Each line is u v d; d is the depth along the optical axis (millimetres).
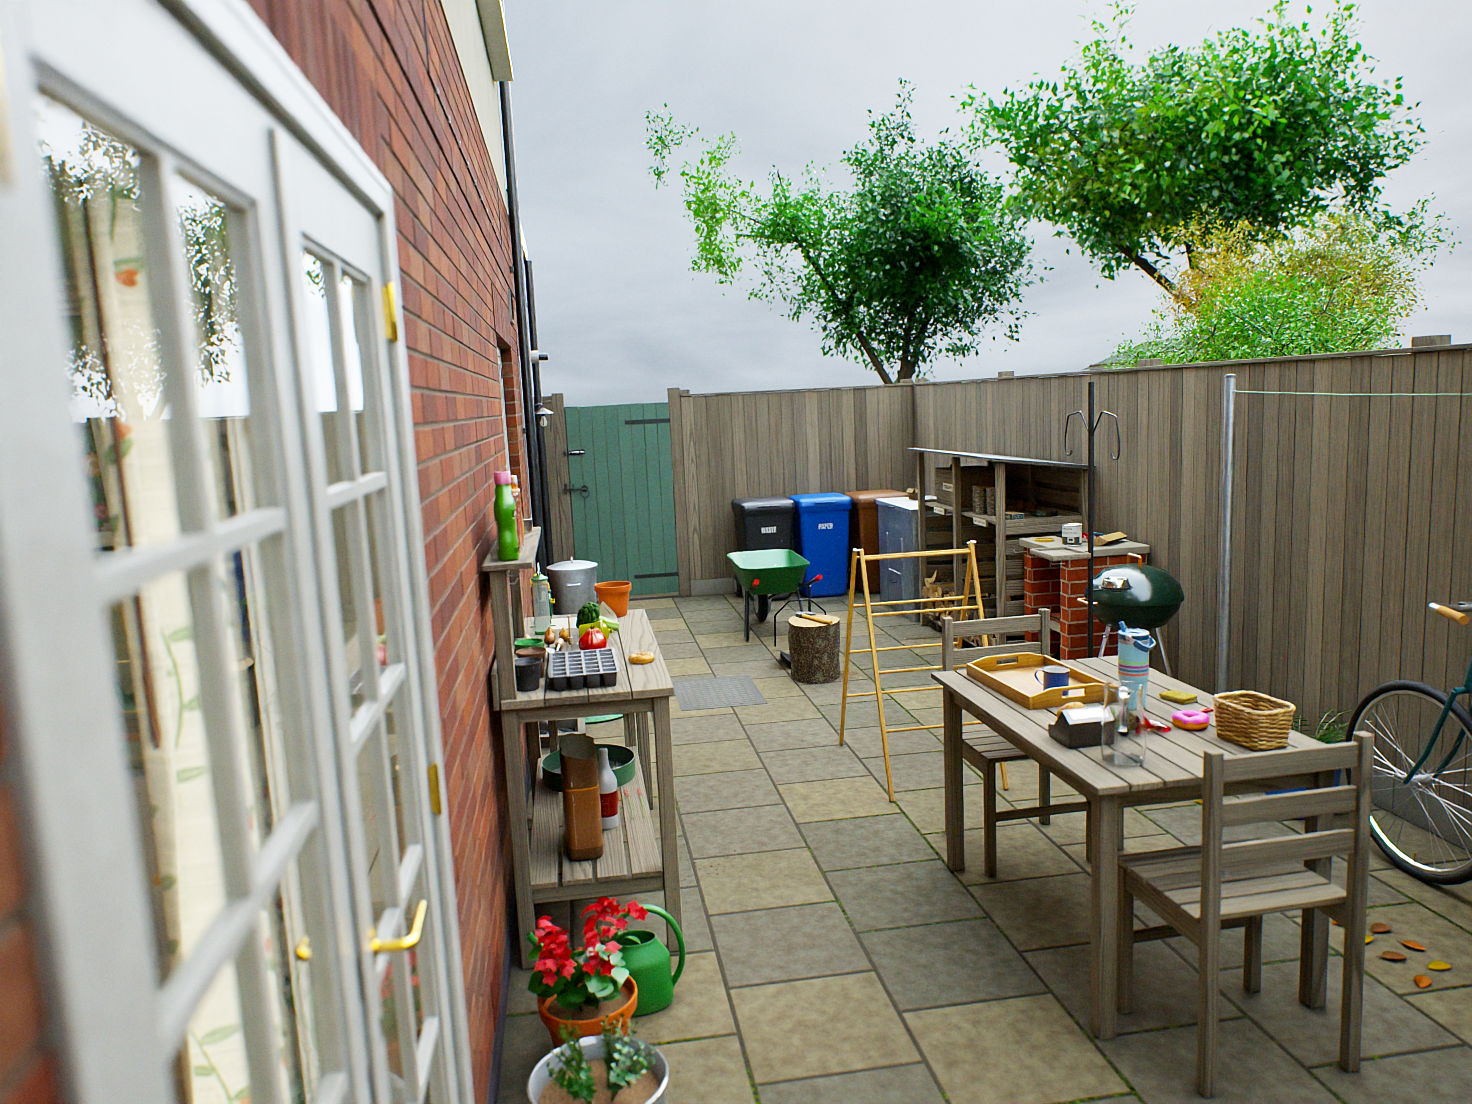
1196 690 3464
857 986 3145
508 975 3239
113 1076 618
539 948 2819
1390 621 4123
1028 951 3297
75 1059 575
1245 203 17794
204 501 910
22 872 553
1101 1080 2667
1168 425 5557
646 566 9478
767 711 5949
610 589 4318
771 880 3862
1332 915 2670
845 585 9211
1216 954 2529
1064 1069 2717
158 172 868
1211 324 6539
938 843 4110
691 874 3943
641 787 4085
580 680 3275
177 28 903
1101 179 17083
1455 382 3746
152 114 832
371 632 1594
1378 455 4126
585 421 9220
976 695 3528
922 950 3329
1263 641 4902
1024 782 4697
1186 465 5421
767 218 11897
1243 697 3036
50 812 563
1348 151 17517
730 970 3266
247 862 958
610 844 3568
